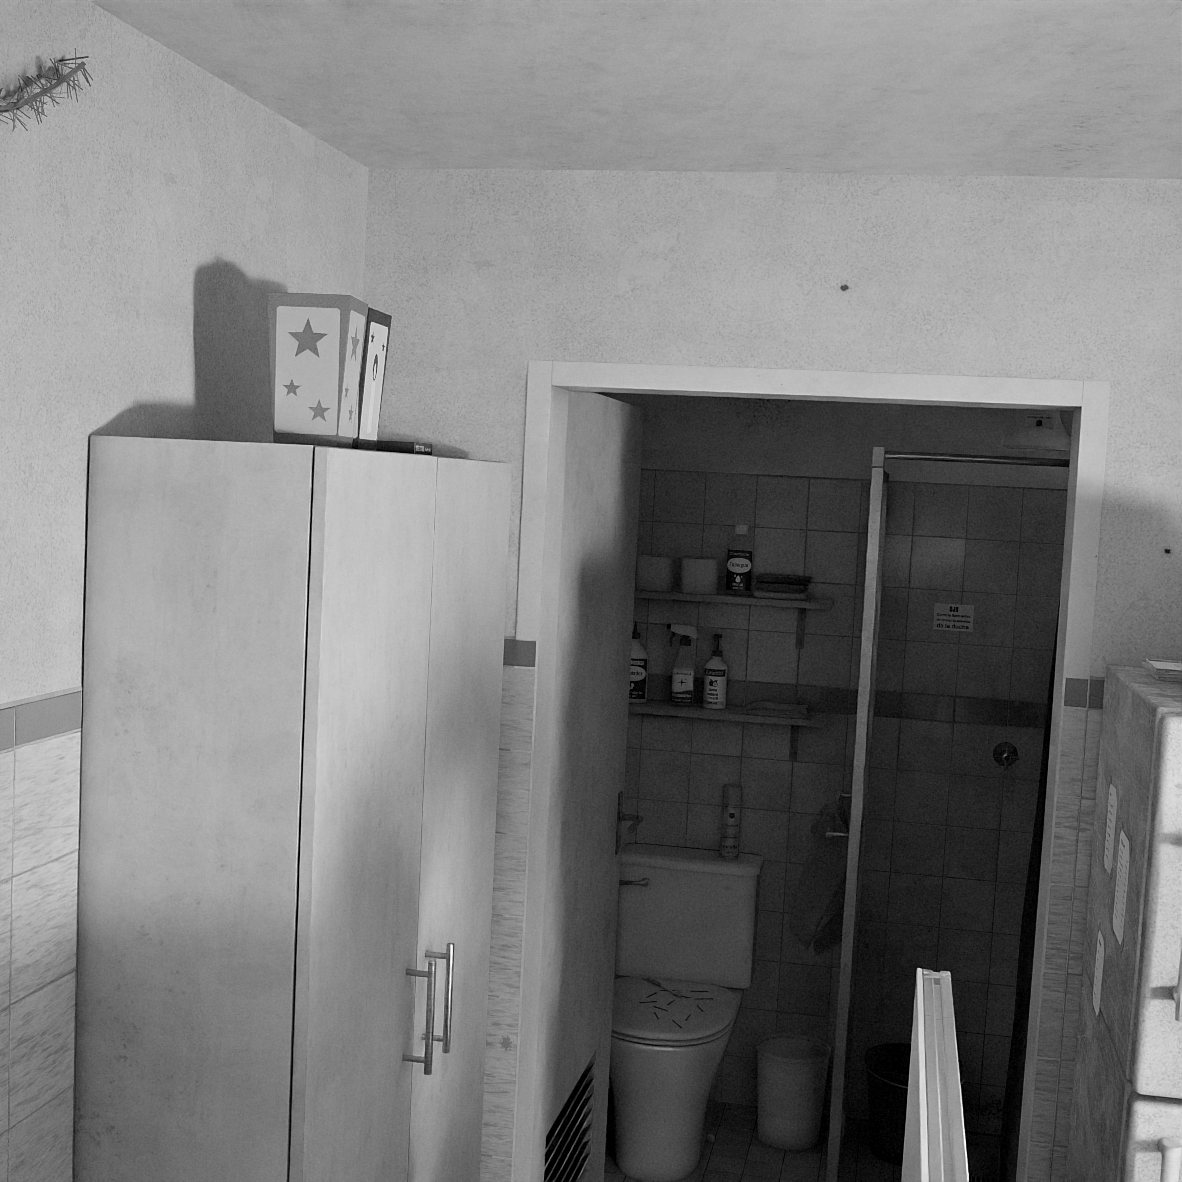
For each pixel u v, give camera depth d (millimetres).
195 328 2187
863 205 2651
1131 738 2246
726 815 4558
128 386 2011
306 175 2541
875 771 4585
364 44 1995
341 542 1920
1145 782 2094
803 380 2686
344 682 1962
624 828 4745
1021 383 2614
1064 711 2631
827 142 2426
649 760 4717
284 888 1901
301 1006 1907
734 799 4550
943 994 1631
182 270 2137
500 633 2708
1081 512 2607
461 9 1824
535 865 2892
